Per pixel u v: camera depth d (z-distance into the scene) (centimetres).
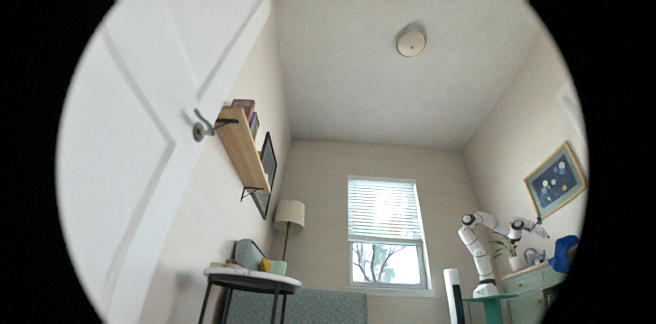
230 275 83.1
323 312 116.6
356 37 216.9
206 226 108.9
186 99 64.3
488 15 184.0
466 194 297.2
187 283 92.6
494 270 241.4
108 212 40.2
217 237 121.4
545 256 168.9
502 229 186.7
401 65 237.5
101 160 38.1
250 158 130.6
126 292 43.8
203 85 74.6
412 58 229.8
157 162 55.7
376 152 333.7
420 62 232.5
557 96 171.3
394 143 339.8
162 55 51.8
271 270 107.8
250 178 149.1
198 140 71.5
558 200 169.6
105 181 39.3
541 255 170.4
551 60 174.6
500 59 217.4
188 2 58.5
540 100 194.8
